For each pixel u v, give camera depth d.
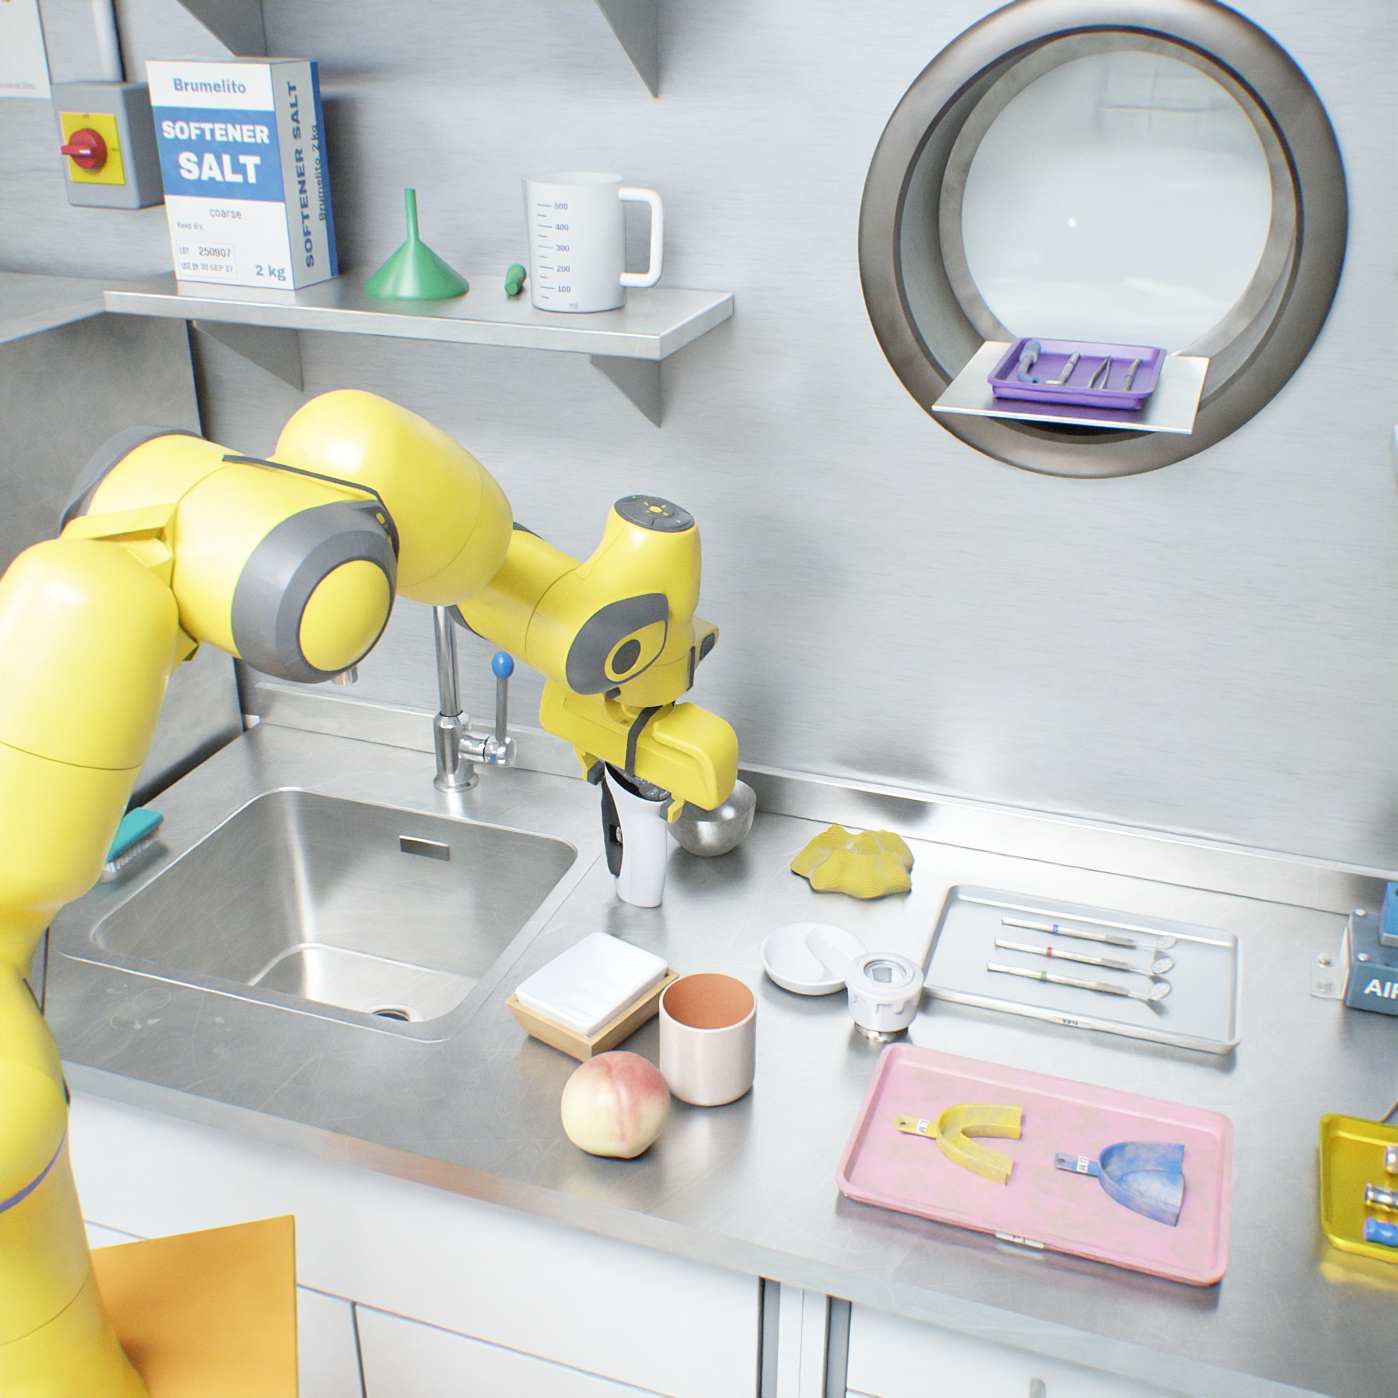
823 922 1.499
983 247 1.542
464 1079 1.288
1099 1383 1.153
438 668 1.682
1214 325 1.499
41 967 1.429
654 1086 1.181
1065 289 1.532
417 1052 1.319
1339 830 1.496
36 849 0.834
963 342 1.517
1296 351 1.313
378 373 1.648
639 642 1.253
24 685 0.812
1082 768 1.561
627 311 1.399
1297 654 1.440
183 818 1.676
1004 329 1.565
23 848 0.830
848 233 1.421
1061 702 1.539
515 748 1.716
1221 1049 1.313
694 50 1.401
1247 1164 1.200
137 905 1.546
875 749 1.632
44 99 1.649
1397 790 1.461
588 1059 1.293
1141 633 1.483
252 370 1.700
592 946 1.386
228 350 1.700
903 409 1.471
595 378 1.566
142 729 0.858
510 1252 1.314
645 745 1.411
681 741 1.369
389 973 1.762
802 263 1.447
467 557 1.025
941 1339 1.188
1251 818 1.522
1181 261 1.486
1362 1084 1.286
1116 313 1.525
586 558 1.655
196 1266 1.176
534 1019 1.307
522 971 1.425
